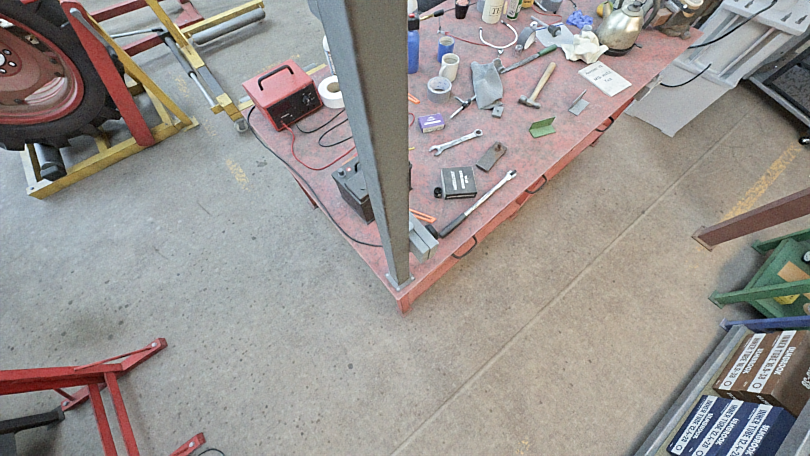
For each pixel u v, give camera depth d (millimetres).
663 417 1470
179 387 1610
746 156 2235
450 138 1220
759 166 2194
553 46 1423
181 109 2507
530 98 1284
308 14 3072
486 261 1900
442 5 1624
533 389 1588
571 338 1696
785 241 1748
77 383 1453
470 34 1512
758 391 1282
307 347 1690
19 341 1720
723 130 2346
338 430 1518
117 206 2104
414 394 1584
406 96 260
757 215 1612
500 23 1549
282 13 3085
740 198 2079
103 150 2249
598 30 1422
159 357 1676
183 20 2755
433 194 1105
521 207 2067
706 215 2025
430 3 2591
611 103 1295
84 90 2009
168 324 1753
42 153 2111
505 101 1307
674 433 1400
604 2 1519
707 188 2117
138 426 1535
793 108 2261
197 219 2053
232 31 2813
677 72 2023
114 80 1873
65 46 1784
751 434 1152
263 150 2308
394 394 1585
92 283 1865
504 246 1943
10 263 1928
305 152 1196
